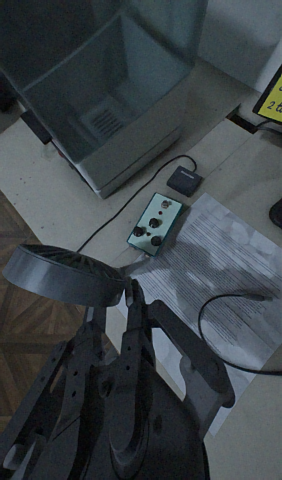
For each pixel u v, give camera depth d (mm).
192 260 314
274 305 282
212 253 314
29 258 105
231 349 273
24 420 98
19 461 92
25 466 91
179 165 352
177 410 77
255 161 354
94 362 112
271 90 243
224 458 249
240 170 352
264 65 371
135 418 74
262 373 260
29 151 426
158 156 384
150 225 293
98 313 147
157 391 83
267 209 325
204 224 330
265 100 253
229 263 306
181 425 73
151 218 287
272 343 270
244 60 388
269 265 298
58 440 79
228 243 315
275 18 334
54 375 113
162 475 67
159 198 312
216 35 400
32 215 378
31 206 384
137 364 90
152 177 367
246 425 253
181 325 103
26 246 124
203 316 288
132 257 329
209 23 399
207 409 78
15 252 116
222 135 379
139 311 123
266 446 248
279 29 336
